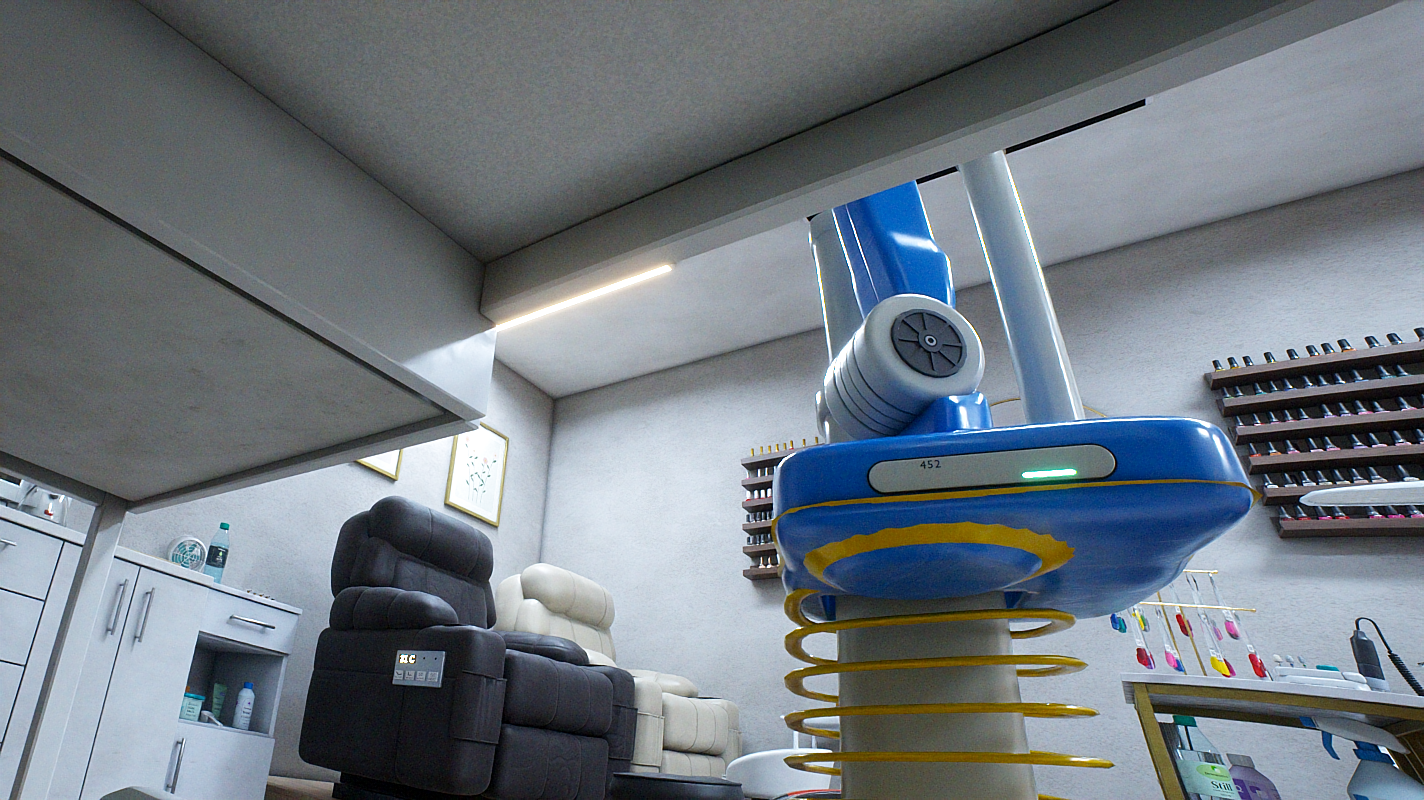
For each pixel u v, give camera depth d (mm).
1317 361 2173
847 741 630
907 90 364
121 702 1851
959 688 591
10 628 1689
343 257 456
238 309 458
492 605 2883
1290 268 2375
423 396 547
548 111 421
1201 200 2486
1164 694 1366
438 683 1921
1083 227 2688
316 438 638
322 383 538
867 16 331
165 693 1948
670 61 376
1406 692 1900
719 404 3861
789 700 2977
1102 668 2278
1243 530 2186
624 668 3596
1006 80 323
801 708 2928
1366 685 1379
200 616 2084
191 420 641
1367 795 1219
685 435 3932
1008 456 462
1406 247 2237
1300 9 261
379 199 492
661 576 3678
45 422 704
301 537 3096
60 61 337
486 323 549
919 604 637
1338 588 2026
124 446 733
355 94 427
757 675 3122
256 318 466
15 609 1709
